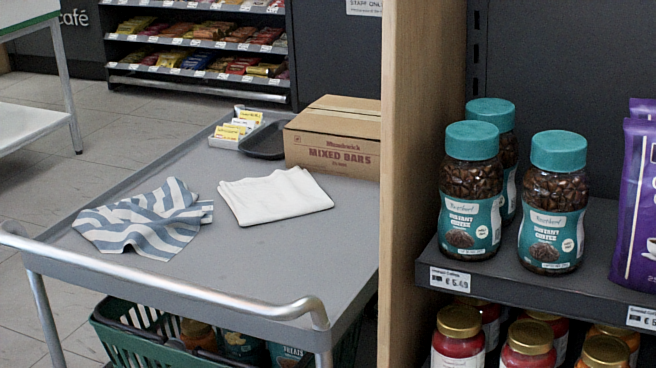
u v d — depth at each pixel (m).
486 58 1.081
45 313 1.310
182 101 4.492
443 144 1.056
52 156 3.826
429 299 1.109
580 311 0.879
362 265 1.212
